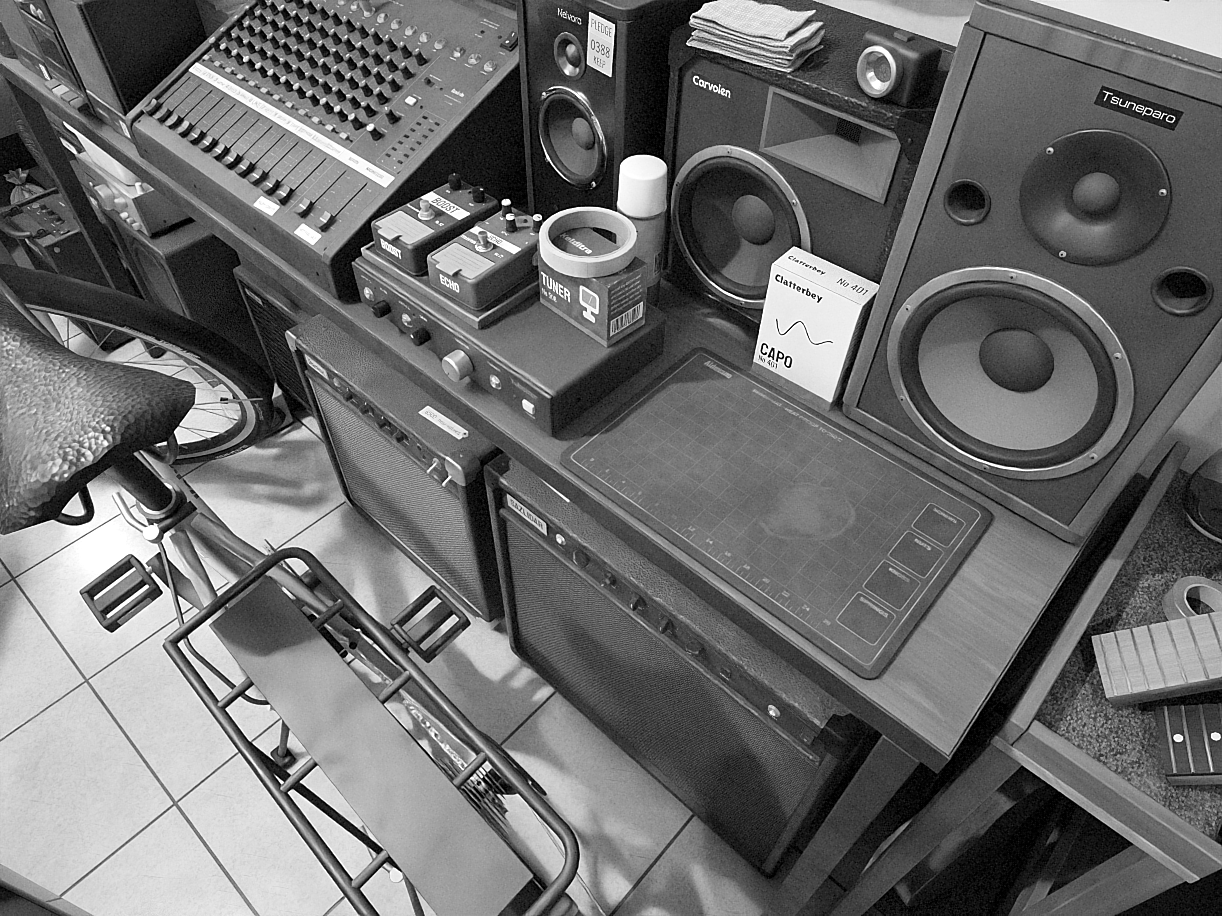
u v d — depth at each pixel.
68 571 1.555
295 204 0.939
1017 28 0.522
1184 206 0.515
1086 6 0.494
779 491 0.756
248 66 1.057
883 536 0.724
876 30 0.660
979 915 1.063
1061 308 0.602
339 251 0.886
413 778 0.576
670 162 0.850
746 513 0.738
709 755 1.120
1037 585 0.698
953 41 0.803
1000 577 0.703
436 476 1.231
